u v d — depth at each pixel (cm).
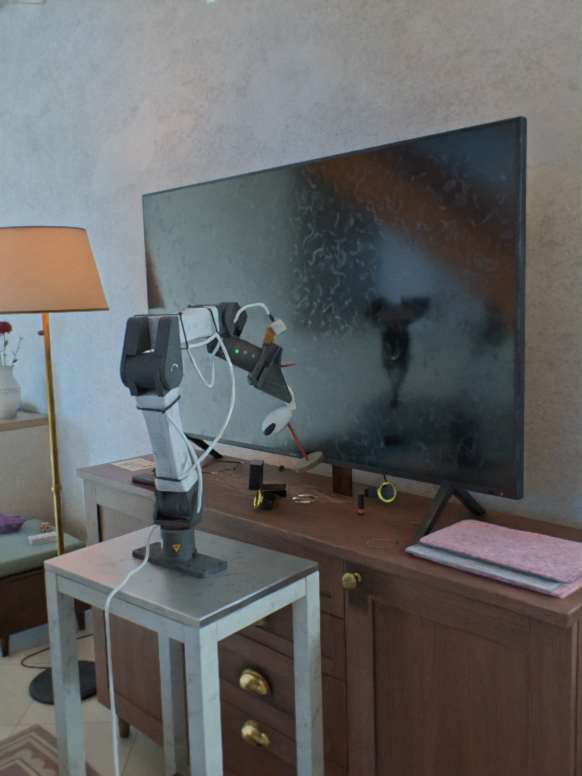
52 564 137.9
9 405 340.4
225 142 240.7
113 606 126.7
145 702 208.6
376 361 163.0
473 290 144.0
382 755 145.7
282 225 179.3
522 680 121.5
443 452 152.9
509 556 128.3
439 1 179.8
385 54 192.6
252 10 225.5
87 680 258.9
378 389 163.5
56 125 316.7
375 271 160.6
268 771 172.0
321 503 174.1
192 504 134.6
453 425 150.5
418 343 154.5
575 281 163.2
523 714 122.0
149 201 217.5
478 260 142.5
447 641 131.5
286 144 221.3
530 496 176.4
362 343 165.3
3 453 329.8
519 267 136.8
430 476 155.9
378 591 140.8
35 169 334.2
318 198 170.1
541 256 168.1
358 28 197.9
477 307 143.7
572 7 157.4
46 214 331.3
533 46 164.3
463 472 150.0
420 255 151.9
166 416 126.4
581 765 118.9
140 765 215.0
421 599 133.7
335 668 151.4
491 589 121.4
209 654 114.4
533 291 170.4
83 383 323.7
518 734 123.1
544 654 117.2
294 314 179.6
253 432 195.1
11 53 338.8
